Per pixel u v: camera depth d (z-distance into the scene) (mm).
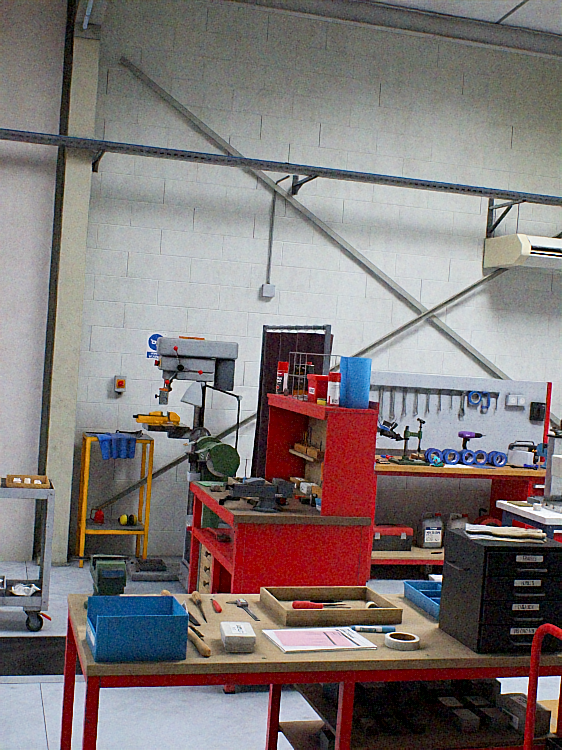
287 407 5707
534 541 3094
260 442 7458
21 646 5457
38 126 7423
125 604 2905
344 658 2870
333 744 3189
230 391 8176
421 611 3463
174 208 7978
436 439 8464
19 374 7475
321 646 2943
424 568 8114
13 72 7355
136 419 7302
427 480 8691
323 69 8254
